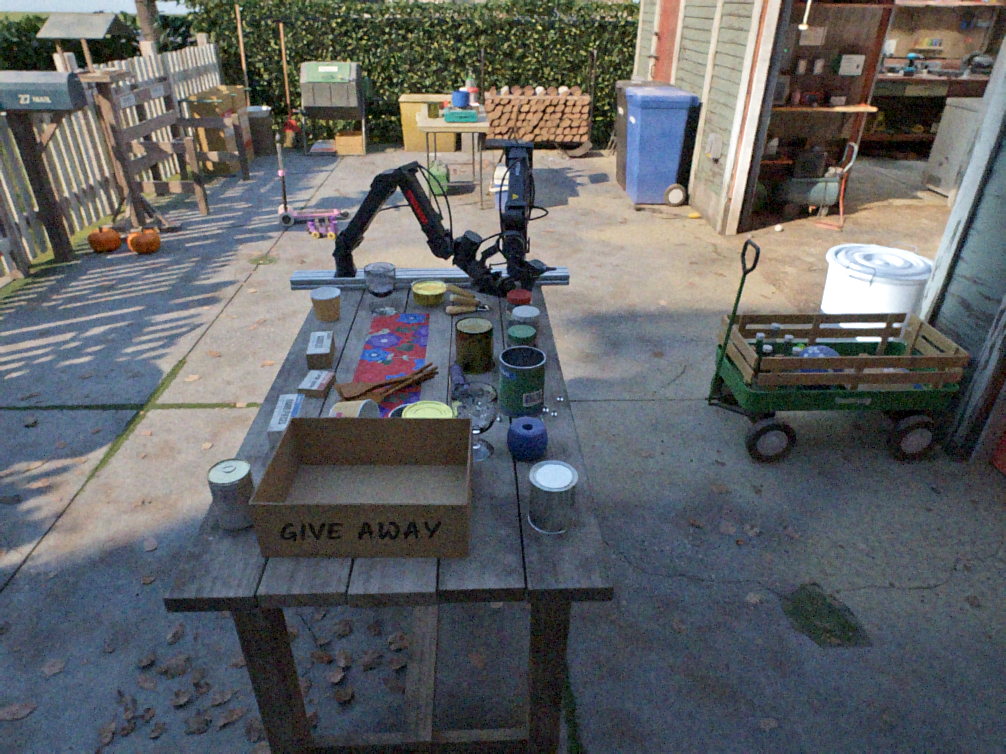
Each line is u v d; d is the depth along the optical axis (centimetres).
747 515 243.9
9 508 241.8
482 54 753.7
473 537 119.3
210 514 123.6
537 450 137.2
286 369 171.5
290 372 170.2
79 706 175.4
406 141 792.1
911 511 247.0
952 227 272.8
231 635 195.4
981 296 261.5
